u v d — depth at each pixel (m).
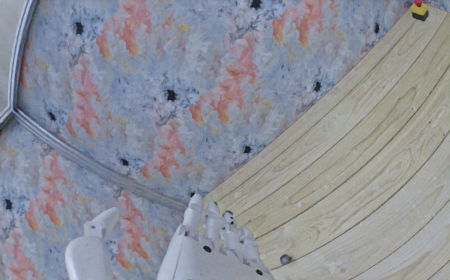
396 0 0.418
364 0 0.432
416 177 0.288
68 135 0.555
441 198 0.207
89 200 0.556
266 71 0.566
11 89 0.335
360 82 0.549
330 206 0.448
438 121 0.274
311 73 0.593
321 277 0.350
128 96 0.530
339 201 0.435
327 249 0.386
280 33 0.495
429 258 0.166
